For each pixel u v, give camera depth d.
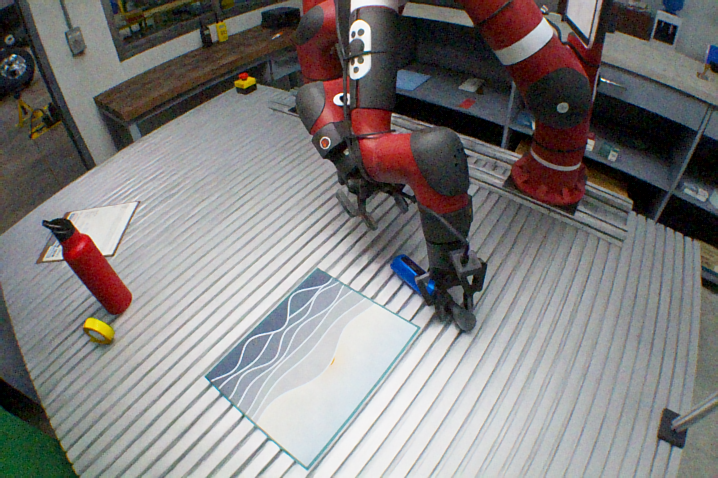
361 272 0.814
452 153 0.538
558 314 0.709
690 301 0.694
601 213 0.904
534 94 0.570
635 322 0.663
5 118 4.294
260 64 1.931
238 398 0.597
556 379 0.598
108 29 1.446
